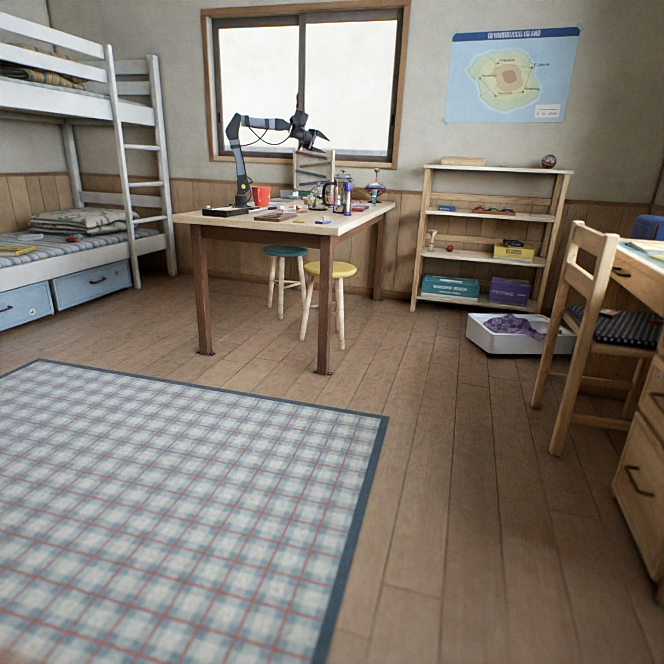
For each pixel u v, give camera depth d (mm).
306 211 2393
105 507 1343
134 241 3418
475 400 2057
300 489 1449
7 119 3373
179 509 1347
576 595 1131
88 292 3108
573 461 1652
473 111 2960
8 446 1601
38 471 1482
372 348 2589
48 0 3539
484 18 2773
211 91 3429
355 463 1585
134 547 1211
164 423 1775
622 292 1956
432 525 1333
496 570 1192
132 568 1149
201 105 3473
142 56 3475
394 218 3340
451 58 2894
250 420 1819
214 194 3692
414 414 1921
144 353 2404
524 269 3200
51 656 942
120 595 1078
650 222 2040
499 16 2749
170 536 1250
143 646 968
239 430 1749
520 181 3021
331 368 2318
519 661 974
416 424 1874
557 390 2182
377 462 1597
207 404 1924
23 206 3585
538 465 1627
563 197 2734
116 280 3349
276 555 1204
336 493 1438
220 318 2972
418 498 1438
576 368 1547
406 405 1990
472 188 3121
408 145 3145
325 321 2134
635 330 1569
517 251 2951
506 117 2918
